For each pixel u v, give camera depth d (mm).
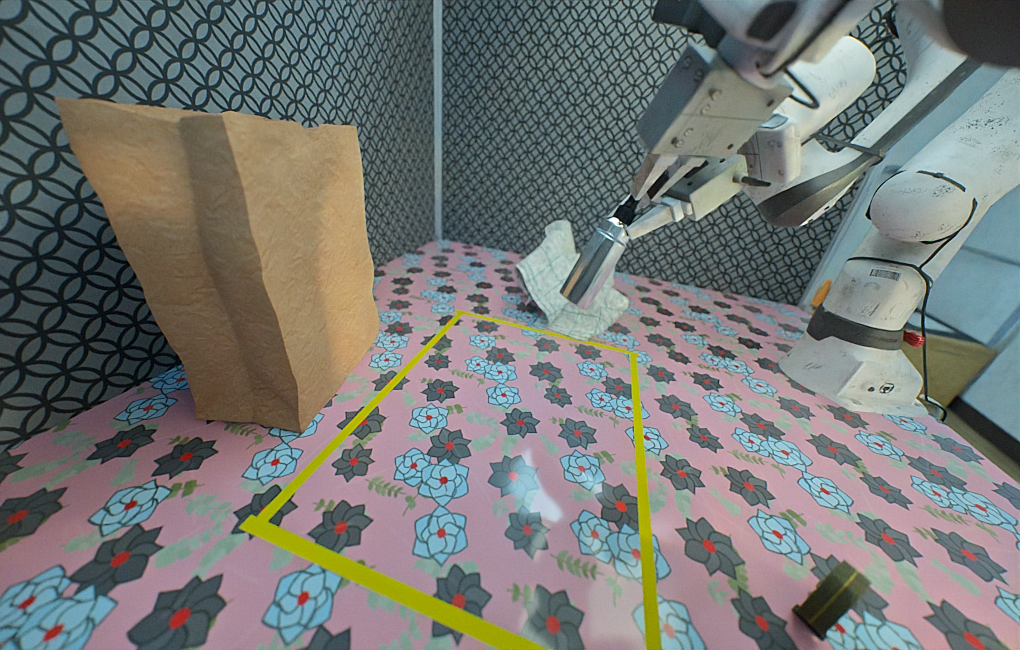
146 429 429
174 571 301
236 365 426
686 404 570
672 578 333
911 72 404
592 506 392
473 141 1138
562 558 339
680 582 330
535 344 697
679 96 289
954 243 527
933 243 520
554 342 711
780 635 300
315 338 442
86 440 407
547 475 423
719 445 495
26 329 383
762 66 263
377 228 956
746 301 1029
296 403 422
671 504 403
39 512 333
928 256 541
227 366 423
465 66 1055
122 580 292
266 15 561
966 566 370
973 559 378
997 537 404
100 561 302
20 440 395
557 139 1055
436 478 405
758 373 677
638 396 577
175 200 331
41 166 370
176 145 314
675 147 327
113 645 256
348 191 492
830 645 297
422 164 1116
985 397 2010
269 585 298
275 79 597
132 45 419
